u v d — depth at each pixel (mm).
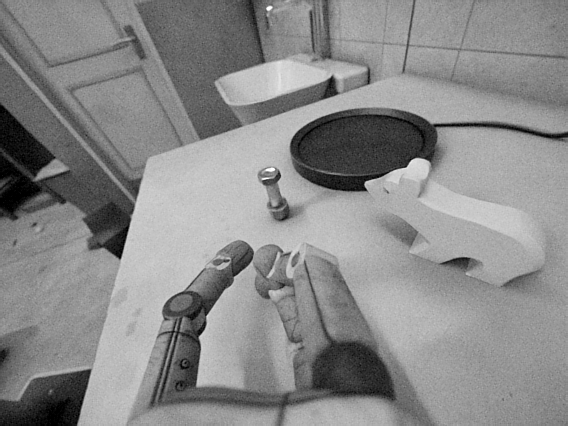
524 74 313
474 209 138
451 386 120
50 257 1629
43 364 1058
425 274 166
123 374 156
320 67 674
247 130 430
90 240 1581
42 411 649
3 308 1360
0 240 1929
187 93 1449
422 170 148
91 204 1797
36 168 2406
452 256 157
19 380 1026
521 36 302
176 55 1315
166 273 214
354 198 238
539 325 132
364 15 542
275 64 884
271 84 912
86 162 1498
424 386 122
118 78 1335
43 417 642
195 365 87
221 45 1357
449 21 376
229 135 429
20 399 726
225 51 1381
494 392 115
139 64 1328
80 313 1227
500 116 298
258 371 142
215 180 319
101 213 1359
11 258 1711
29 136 2225
